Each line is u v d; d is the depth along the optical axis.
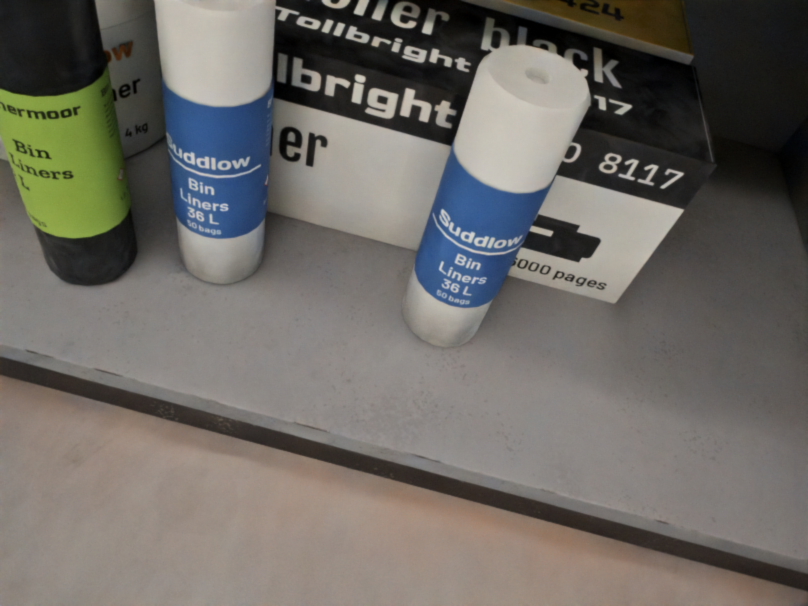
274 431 0.497
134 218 0.498
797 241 0.639
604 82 0.461
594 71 0.467
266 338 0.455
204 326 0.451
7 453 0.480
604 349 0.508
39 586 0.432
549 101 0.323
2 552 0.440
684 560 0.530
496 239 0.386
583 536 0.526
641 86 0.467
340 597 0.463
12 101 0.333
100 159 0.380
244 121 0.368
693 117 0.455
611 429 0.464
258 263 0.484
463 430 0.441
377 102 0.433
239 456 0.512
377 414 0.436
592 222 0.478
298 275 0.495
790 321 0.568
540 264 0.520
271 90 0.374
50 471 0.478
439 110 0.429
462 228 0.386
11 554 0.440
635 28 0.520
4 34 0.305
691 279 0.576
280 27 0.424
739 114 0.706
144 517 0.471
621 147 0.427
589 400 0.476
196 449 0.509
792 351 0.546
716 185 0.671
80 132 0.357
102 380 0.426
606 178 0.447
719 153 0.708
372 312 0.487
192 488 0.490
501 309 0.513
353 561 0.480
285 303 0.476
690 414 0.486
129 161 0.533
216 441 0.516
